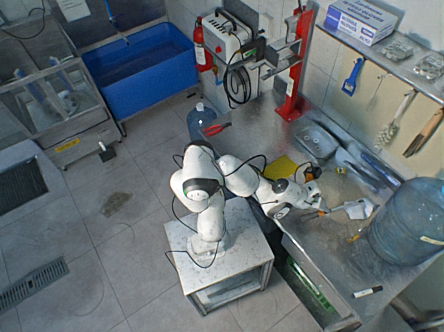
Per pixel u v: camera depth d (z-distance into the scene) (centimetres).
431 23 101.8
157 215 245.8
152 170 271.0
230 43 181.7
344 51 137.8
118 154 282.9
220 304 193.4
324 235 142.8
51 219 247.8
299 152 170.7
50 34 245.8
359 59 126.4
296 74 160.9
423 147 126.7
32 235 240.6
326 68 152.7
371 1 115.2
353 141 160.8
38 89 268.5
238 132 180.8
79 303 210.3
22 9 227.0
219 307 205.1
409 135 129.5
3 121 313.7
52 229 242.7
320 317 185.7
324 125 174.8
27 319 206.2
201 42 232.4
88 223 244.4
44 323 204.3
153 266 222.6
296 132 175.9
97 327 201.4
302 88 177.1
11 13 225.0
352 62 135.6
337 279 131.4
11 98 244.5
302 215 139.0
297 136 176.7
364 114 145.0
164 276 218.3
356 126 153.7
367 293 126.5
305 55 160.8
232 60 192.0
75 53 208.2
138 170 271.6
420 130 123.8
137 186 262.2
